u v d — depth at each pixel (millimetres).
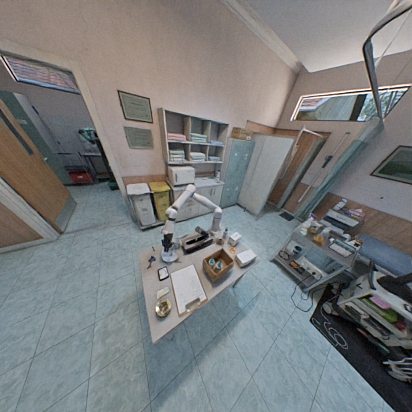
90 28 1073
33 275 1434
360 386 1071
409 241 1966
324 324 1409
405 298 1081
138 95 1455
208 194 2524
